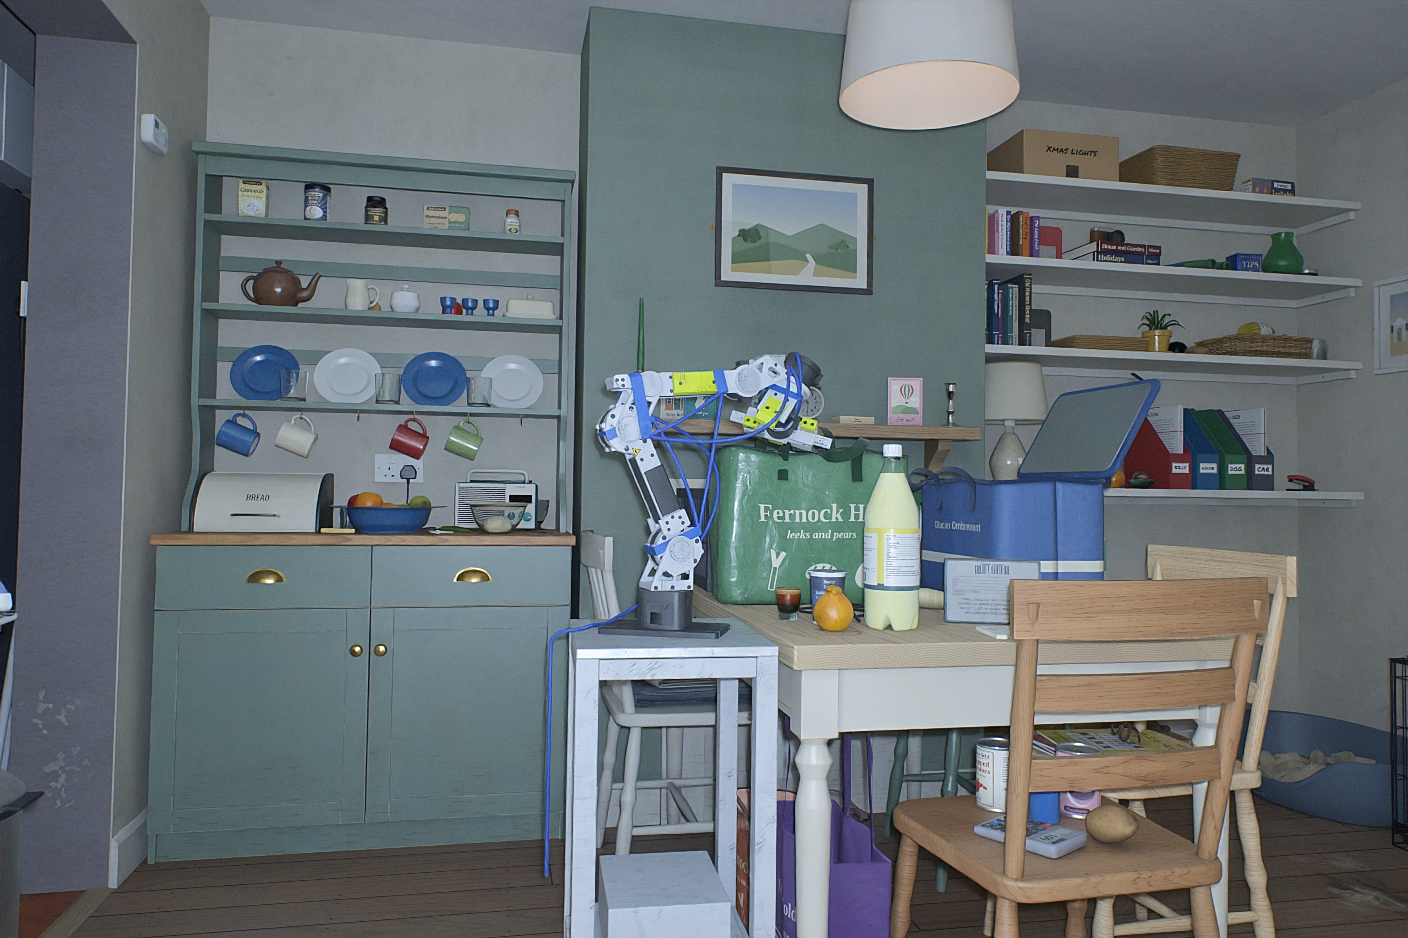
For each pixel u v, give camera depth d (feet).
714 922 5.317
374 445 10.344
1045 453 8.024
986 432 11.773
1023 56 10.803
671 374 5.656
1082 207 11.843
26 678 7.900
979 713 5.545
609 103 9.801
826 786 5.331
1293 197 11.592
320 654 8.792
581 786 5.037
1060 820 5.466
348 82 10.403
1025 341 11.063
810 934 5.262
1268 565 6.726
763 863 5.182
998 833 5.114
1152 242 12.310
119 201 8.145
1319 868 8.775
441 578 8.999
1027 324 11.074
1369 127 11.707
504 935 7.230
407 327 10.381
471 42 10.649
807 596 7.042
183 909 7.604
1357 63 10.882
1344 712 11.877
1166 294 12.250
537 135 10.791
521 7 9.854
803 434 6.244
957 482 7.443
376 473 10.233
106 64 8.157
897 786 9.362
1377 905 8.002
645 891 5.465
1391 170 11.405
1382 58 10.752
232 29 10.185
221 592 8.618
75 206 8.077
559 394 10.375
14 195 8.713
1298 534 12.607
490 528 9.356
